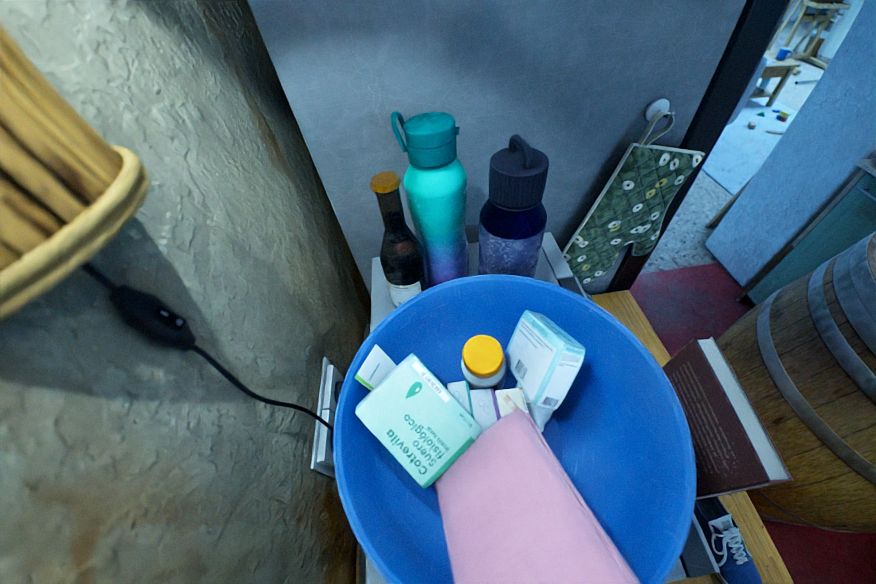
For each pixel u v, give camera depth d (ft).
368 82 1.223
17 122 0.332
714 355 1.248
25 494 0.411
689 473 0.687
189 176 0.848
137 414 0.609
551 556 0.528
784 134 4.311
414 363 0.883
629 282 2.432
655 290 5.669
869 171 3.175
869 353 1.906
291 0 1.004
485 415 0.990
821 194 3.967
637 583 0.468
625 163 1.496
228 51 1.113
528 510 0.613
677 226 6.594
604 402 1.014
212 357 0.790
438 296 1.138
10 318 0.429
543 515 0.591
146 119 0.722
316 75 1.187
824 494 2.325
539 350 0.936
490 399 1.019
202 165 0.907
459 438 0.861
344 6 1.031
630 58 1.218
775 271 4.546
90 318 0.546
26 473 0.418
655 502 0.730
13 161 0.328
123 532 0.539
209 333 0.847
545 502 0.611
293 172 1.582
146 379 0.641
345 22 1.066
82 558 0.466
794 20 15.136
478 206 1.744
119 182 0.433
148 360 0.652
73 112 0.421
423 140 0.982
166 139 0.779
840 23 10.131
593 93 1.319
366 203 1.666
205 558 0.707
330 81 1.208
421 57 1.172
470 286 1.141
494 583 0.548
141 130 0.705
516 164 0.925
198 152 0.896
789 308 2.586
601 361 1.024
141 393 0.625
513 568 0.547
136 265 0.655
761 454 1.012
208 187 0.923
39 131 0.352
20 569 0.386
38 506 0.424
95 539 0.491
